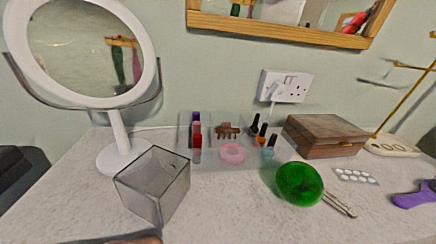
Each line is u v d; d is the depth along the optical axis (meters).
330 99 0.506
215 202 0.262
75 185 0.260
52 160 0.462
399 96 0.551
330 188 0.315
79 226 0.210
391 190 0.329
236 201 0.268
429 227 0.266
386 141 0.496
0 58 0.308
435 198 0.306
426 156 0.460
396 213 0.282
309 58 0.415
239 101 0.454
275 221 0.246
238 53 0.378
